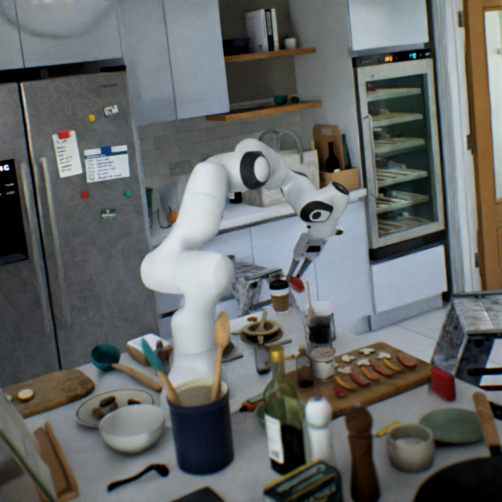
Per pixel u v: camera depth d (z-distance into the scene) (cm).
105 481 157.6
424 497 127.6
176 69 411.3
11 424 152.2
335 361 199.4
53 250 343.5
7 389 205.6
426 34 462.7
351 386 182.2
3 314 334.1
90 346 355.2
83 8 355.0
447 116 469.7
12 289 335.4
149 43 402.5
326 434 144.1
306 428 170.4
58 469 159.3
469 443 156.8
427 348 428.4
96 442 174.5
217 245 401.1
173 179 451.1
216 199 190.7
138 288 365.5
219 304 403.9
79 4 353.9
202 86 419.8
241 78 471.1
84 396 198.8
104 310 357.6
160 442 171.3
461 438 157.9
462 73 468.9
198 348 184.3
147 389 200.0
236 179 198.7
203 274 178.7
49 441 175.0
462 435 159.0
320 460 142.4
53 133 340.2
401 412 172.9
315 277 435.2
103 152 350.8
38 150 337.3
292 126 491.2
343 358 199.5
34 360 342.3
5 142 329.9
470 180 478.1
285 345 219.5
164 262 185.0
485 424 143.0
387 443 151.1
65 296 341.4
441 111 472.1
